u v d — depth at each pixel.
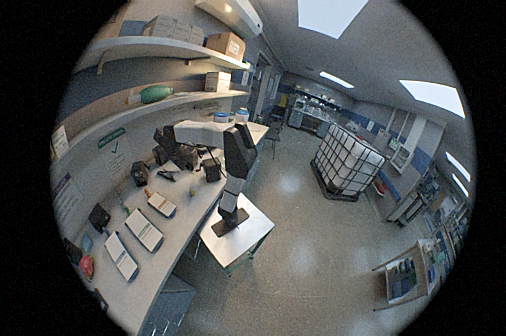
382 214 1.758
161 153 0.580
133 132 0.425
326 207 1.888
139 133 0.473
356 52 0.963
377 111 2.577
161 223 0.366
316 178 2.504
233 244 0.462
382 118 2.337
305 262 1.099
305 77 4.314
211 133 0.276
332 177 1.981
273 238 1.308
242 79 1.499
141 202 0.388
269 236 1.321
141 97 0.306
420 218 2.019
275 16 0.787
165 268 0.238
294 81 4.549
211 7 0.278
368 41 0.545
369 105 3.033
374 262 1.014
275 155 2.891
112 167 0.320
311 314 0.556
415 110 1.015
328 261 1.113
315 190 2.193
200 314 0.431
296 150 3.417
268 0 0.451
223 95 0.847
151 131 0.565
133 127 0.414
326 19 0.554
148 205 0.396
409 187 1.201
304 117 5.316
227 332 0.337
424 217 2.118
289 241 1.307
